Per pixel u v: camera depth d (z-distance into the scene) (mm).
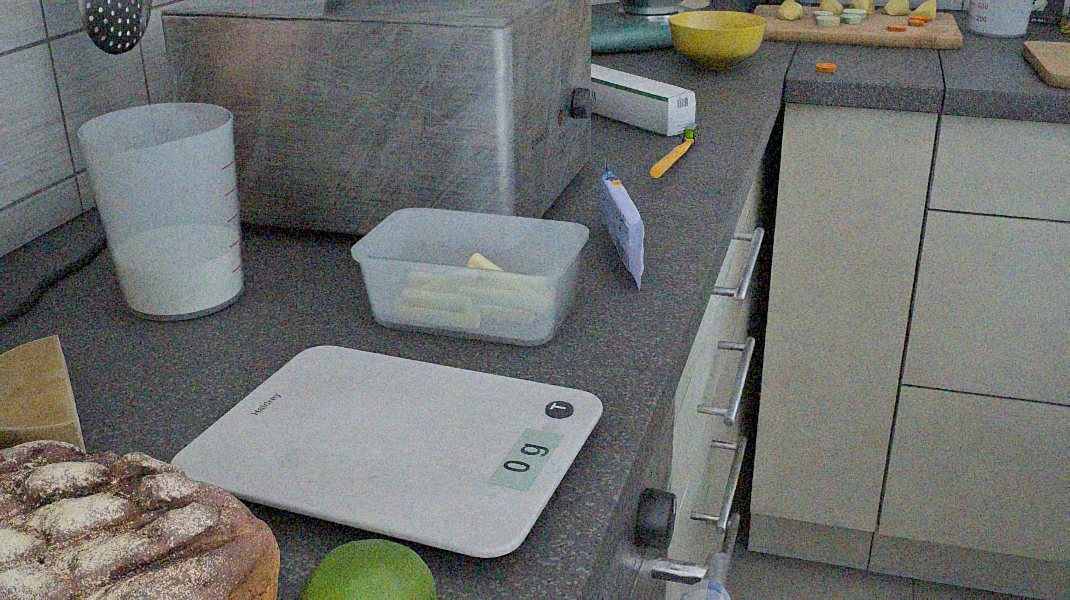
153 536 423
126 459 463
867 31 1686
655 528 729
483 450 616
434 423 644
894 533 1783
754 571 1910
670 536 747
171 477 450
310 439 629
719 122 1286
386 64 854
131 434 669
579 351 762
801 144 1554
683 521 1186
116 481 457
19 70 928
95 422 682
